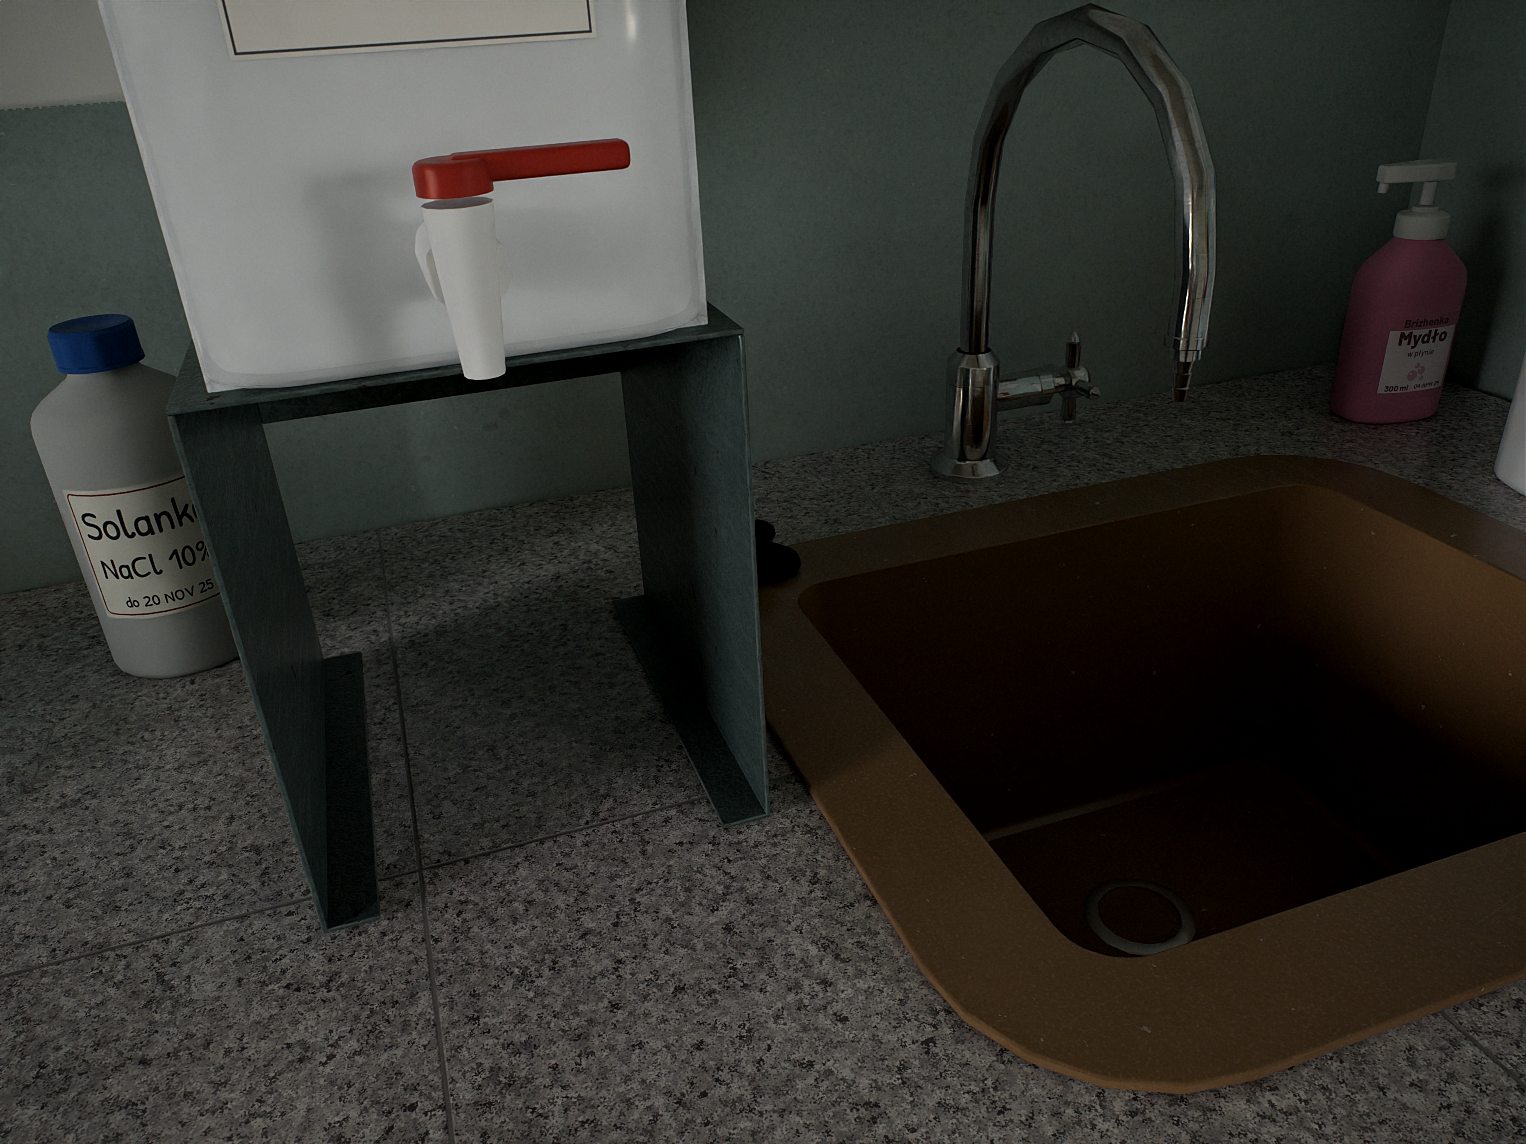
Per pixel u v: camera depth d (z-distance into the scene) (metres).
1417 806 0.676
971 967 0.378
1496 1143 0.320
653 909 0.417
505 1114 0.343
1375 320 0.773
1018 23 0.728
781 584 0.622
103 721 0.544
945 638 0.668
